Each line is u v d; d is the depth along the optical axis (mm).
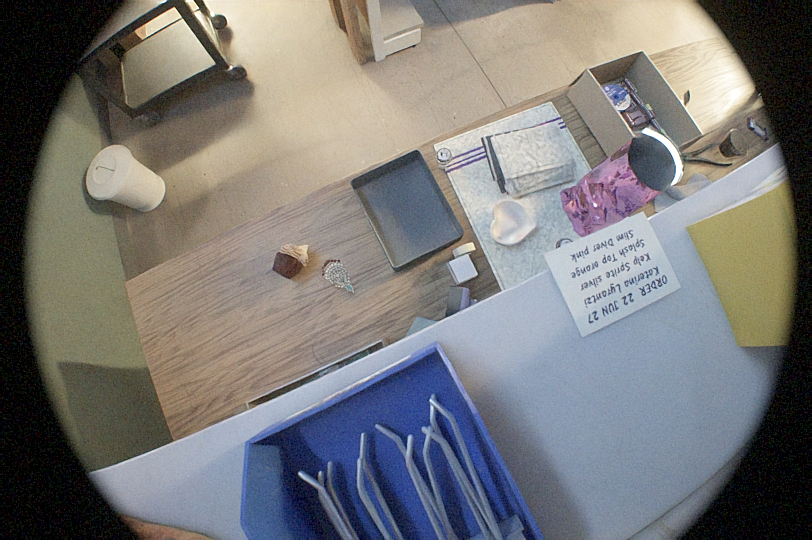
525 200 883
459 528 239
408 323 833
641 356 263
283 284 857
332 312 842
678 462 245
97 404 1144
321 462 251
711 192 289
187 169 1855
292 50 1994
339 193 901
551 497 244
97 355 1255
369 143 1857
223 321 842
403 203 889
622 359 263
